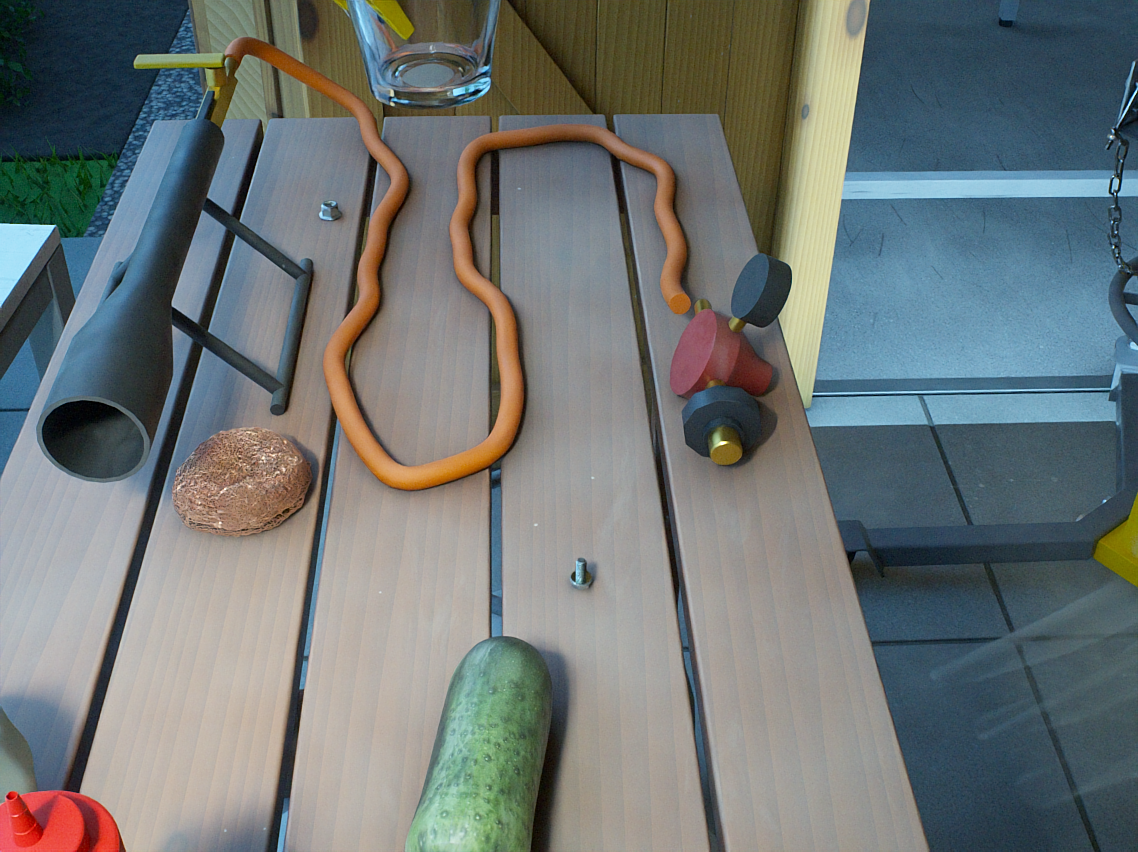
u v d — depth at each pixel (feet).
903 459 7.687
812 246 7.271
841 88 6.728
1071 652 6.561
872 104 11.266
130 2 12.968
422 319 3.241
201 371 3.070
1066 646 6.591
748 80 6.625
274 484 2.642
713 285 3.373
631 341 3.181
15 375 8.203
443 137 3.977
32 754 2.234
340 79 5.914
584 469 2.821
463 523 2.689
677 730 2.295
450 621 2.484
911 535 6.711
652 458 2.852
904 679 6.419
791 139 6.831
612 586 2.558
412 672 2.387
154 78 11.641
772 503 2.745
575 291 3.344
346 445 2.872
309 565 2.598
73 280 9.035
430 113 6.220
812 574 2.589
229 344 3.153
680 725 2.303
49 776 2.200
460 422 2.937
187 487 2.628
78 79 11.602
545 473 2.809
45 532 2.651
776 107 6.766
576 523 2.693
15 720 2.288
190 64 3.397
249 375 2.939
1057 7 13.043
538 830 2.136
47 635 2.441
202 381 3.041
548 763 2.238
